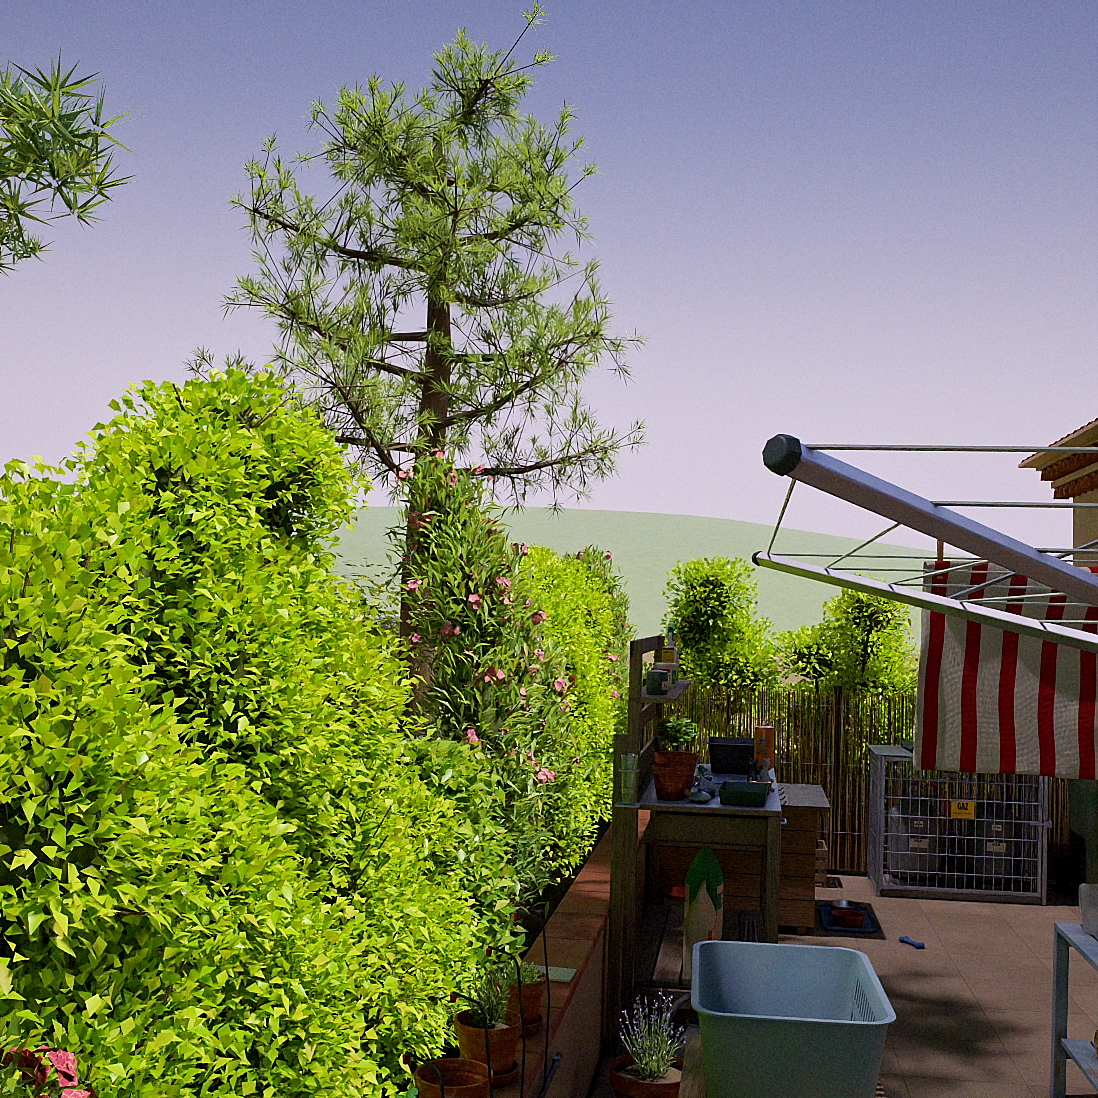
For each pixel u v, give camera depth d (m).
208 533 2.376
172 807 2.180
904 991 4.907
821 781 7.736
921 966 5.272
